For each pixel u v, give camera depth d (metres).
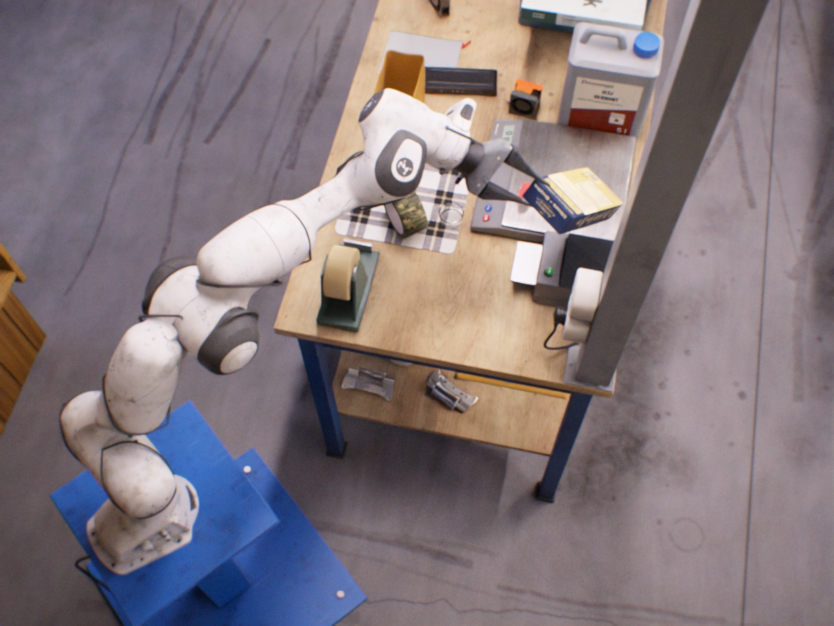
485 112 2.274
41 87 3.419
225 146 3.291
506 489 2.723
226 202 3.184
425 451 2.777
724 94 1.162
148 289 1.558
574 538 2.657
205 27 3.544
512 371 1.963
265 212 1.520
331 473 2.749
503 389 2.594
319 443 2.791
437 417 2.559
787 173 3.218
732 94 3.377
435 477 2.741
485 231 2.105
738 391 2.855
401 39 2.381
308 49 3.490
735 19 1.060
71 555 2.647
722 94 1.163
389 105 1.604
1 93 3.408
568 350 1.984
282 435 2.804
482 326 2.011
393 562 2.630
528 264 2.024
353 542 2.657
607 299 1.641
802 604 2.569
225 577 2.411
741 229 3.118
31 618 2.570
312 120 3.340
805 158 3.246
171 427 2.073
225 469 2.028
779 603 2.571
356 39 3.511
